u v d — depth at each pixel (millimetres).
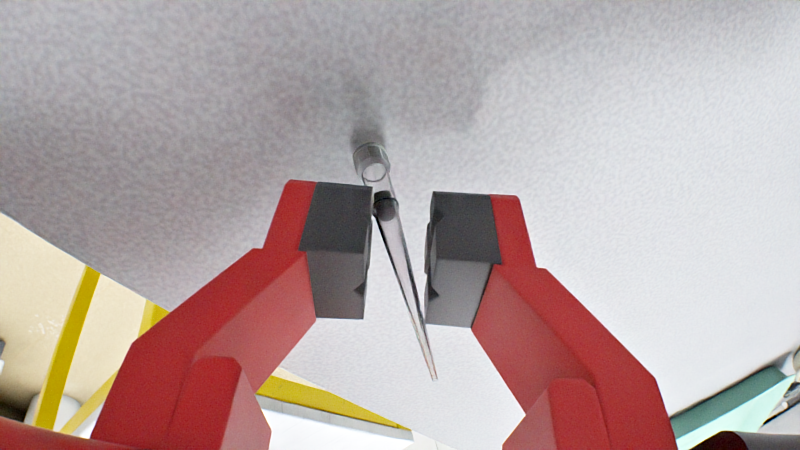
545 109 94
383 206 76
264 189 91
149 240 93
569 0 78
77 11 61
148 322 398
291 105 80
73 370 1532
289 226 62
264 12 68
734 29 90
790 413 458
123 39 65
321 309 70
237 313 51
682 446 418
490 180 104
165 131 78
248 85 76
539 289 56
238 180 88
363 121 86
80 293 776
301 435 490
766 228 153
